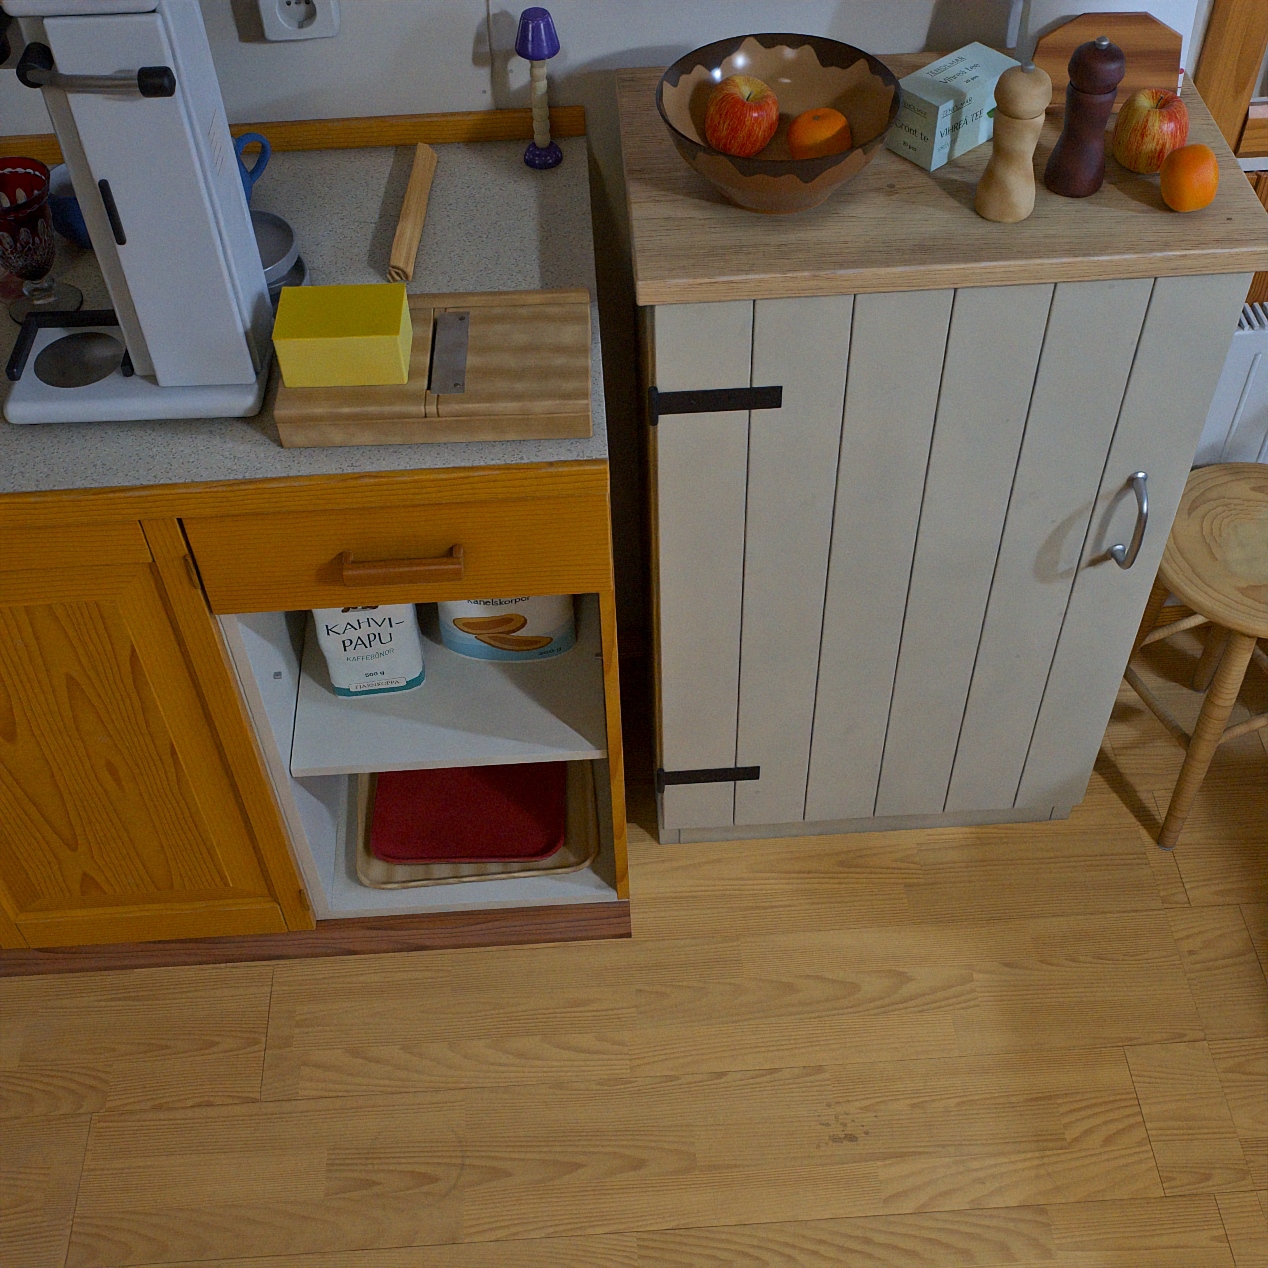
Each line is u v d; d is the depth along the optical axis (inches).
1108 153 61.06
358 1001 80.60
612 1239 72.25
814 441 63.18
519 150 68.05
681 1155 74.79
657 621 72.57
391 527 57.32
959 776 81.07
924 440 63.48
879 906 83.51
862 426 62.73
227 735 65.90
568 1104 76.63
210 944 81.83
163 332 54.16
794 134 58.61
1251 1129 74.92
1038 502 66.49
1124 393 62.32
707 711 75.86
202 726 65.83
